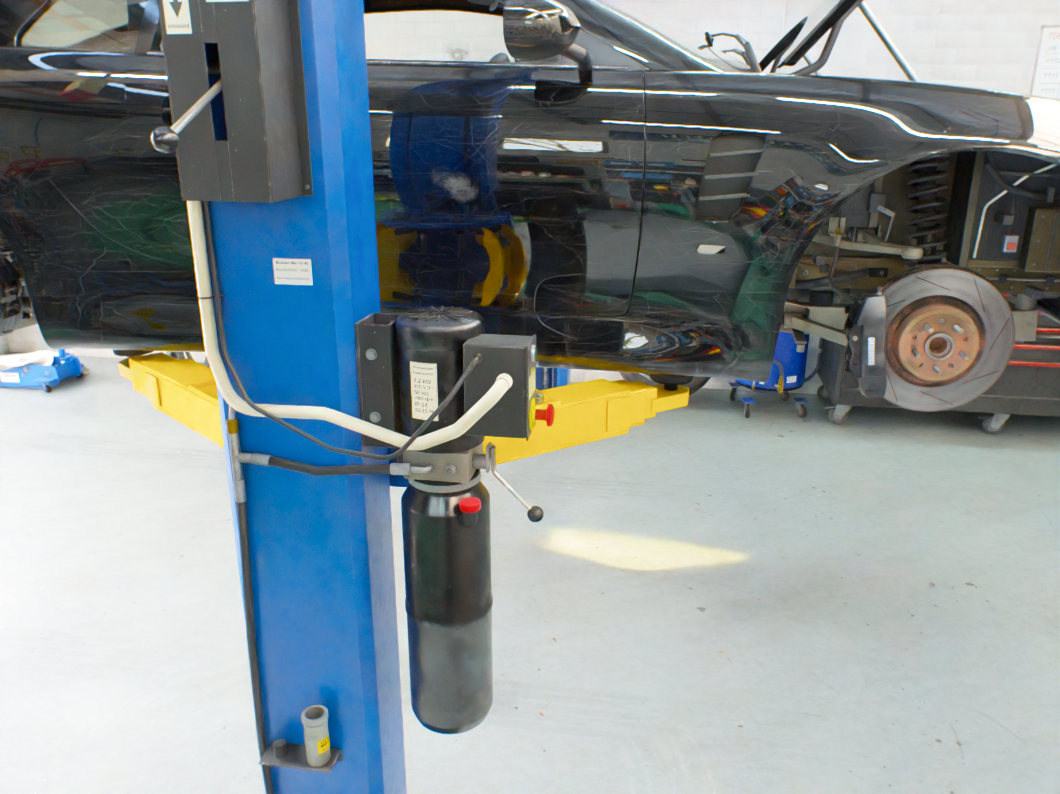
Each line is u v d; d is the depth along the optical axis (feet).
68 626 9.750
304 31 4.421
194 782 7.488
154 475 13.801
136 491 13.218
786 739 8.023
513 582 10.690
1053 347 14.715
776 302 6.553
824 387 17.344
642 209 6.976
